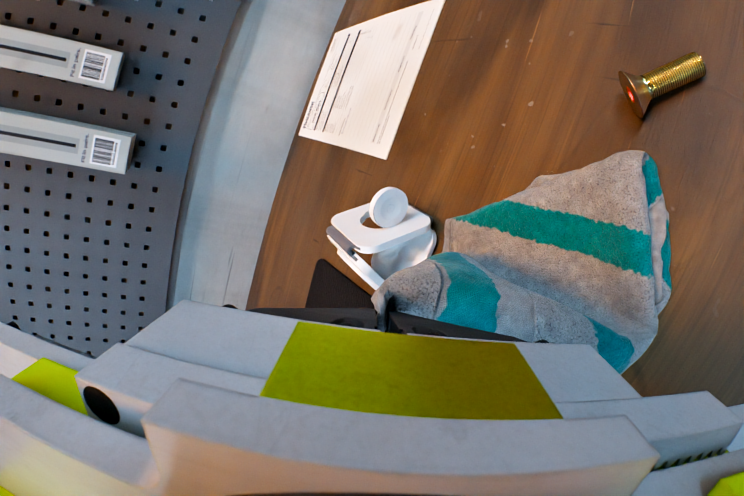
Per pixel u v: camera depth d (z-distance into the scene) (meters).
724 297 0.113
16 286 0.400
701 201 0.127
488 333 0.084
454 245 0.258
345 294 0.376
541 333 0.125
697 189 0.128
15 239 0.377
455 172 0.274
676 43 0.133
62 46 0.302
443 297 0.125
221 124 0.527
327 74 0.520
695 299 0.125
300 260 0.495
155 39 0.391
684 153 0.134
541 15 0.212
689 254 0.130
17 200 0.360
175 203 0.523
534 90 0.217
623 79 0.146
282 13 0.489
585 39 0.183
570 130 0.193
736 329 0.106
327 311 0.096
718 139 0.119
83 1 0.291
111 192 0.452
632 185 0.137
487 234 0.226
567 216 0.175
